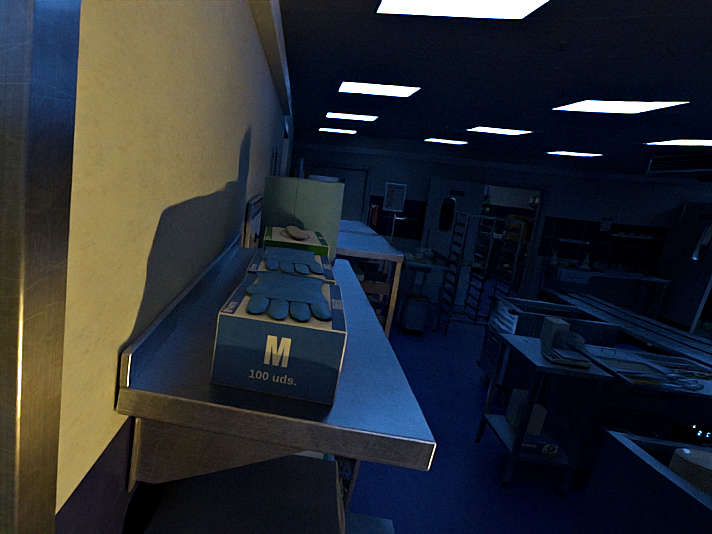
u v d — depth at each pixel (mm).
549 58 2497
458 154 8465
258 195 2212
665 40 2078
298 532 718
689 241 7197
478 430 4057
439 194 8489
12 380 328
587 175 7737
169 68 602
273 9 1336
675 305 7276
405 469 3692
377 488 3462
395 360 672
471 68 2952
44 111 306
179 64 644
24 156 296
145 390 557
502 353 3875
